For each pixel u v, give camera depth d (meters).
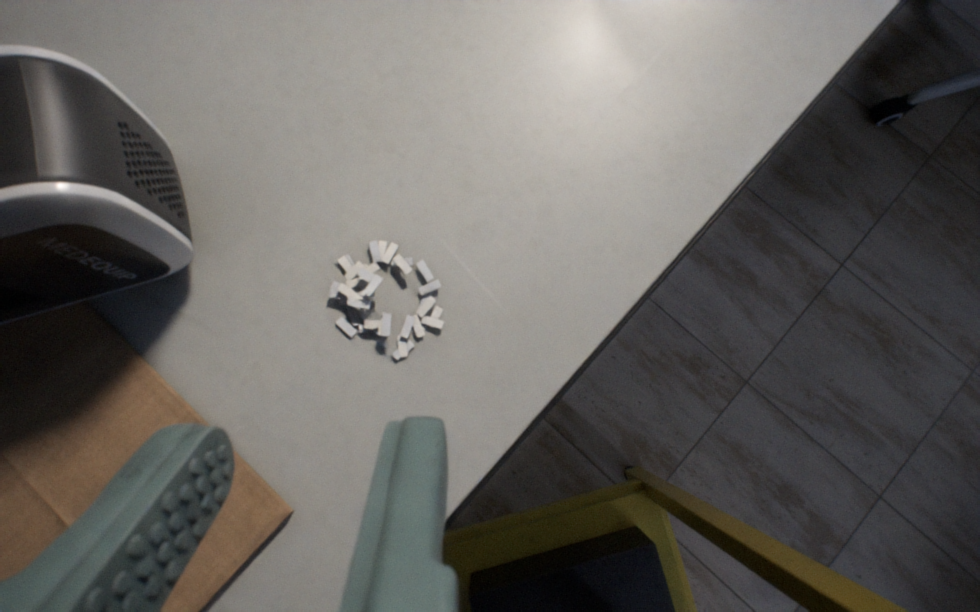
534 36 0.197
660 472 1.039
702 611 0.997
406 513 0.072
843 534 1.023
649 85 0.194
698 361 1.077
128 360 0.171
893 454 1.050
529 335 0.178
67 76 0.131
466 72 0.194
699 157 0.190
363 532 0.069
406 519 0.071
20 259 0.133
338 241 0.183
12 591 0.060
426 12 0.198
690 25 0.199
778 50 0.197
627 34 0.198
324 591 0.164
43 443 0.167
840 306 1.099
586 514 0.881
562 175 0.188
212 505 0.092
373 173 0.187
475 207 0.186
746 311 1.096
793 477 1.040
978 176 1.152
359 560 0.065
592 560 0.776
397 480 0.078
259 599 0.163
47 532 0.162
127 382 0.170
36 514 0.163
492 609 0.762
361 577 0.063
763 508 1.030
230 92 0.192
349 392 0.174
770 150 0.192
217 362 0.176
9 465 0.165
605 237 0.184
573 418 1.055
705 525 0.642
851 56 0.198
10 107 0.122
